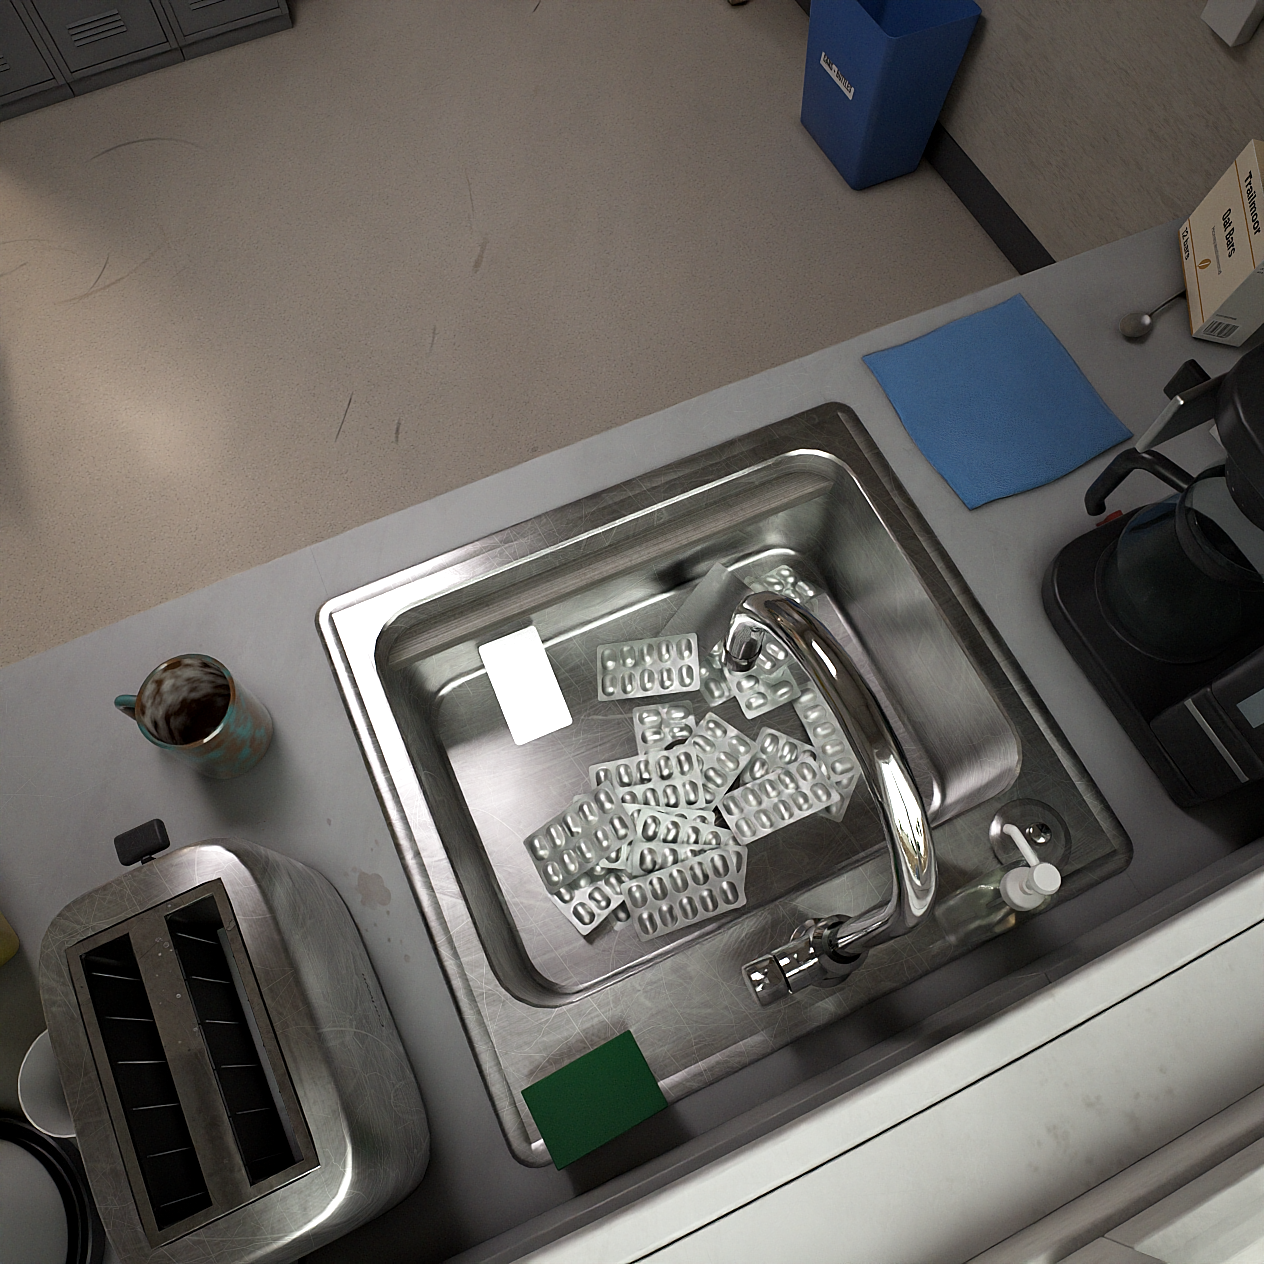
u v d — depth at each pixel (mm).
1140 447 685
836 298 2188
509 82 2471
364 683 861
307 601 895
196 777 831
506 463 2019
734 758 999
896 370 989
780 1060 743
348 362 2123
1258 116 1523
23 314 2186
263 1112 610
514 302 2185
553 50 2520
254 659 873
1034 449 952
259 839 810
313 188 2329
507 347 2136
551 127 2405
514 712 1016
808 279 2209
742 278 2211
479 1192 708
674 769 987
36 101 2436
